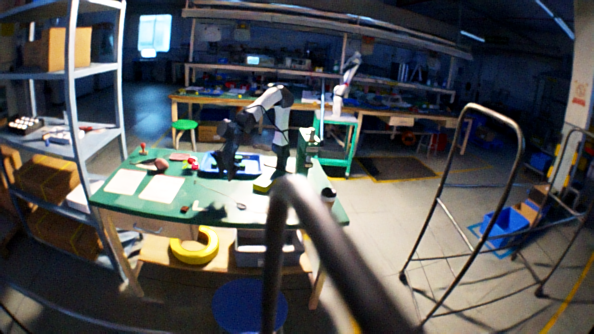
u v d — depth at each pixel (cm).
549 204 160.7
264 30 842.9
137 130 340.6
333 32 407.7
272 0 450.4
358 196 244.5
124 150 125.6
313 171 130.8
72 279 80.3
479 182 277.7
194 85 351.3
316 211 16.3
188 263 113.1
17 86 251.1
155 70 752.7
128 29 756.9
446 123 349.4
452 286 75.1
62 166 106.3
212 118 416.6
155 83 749.0
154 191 90.7
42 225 84.9
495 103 627.3
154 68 806.1
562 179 165.3
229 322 63.8
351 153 270.1
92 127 111.0
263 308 34.0
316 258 13.4
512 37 563.1
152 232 77.8
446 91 406.0
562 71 351.9
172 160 120.4
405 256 156.7
